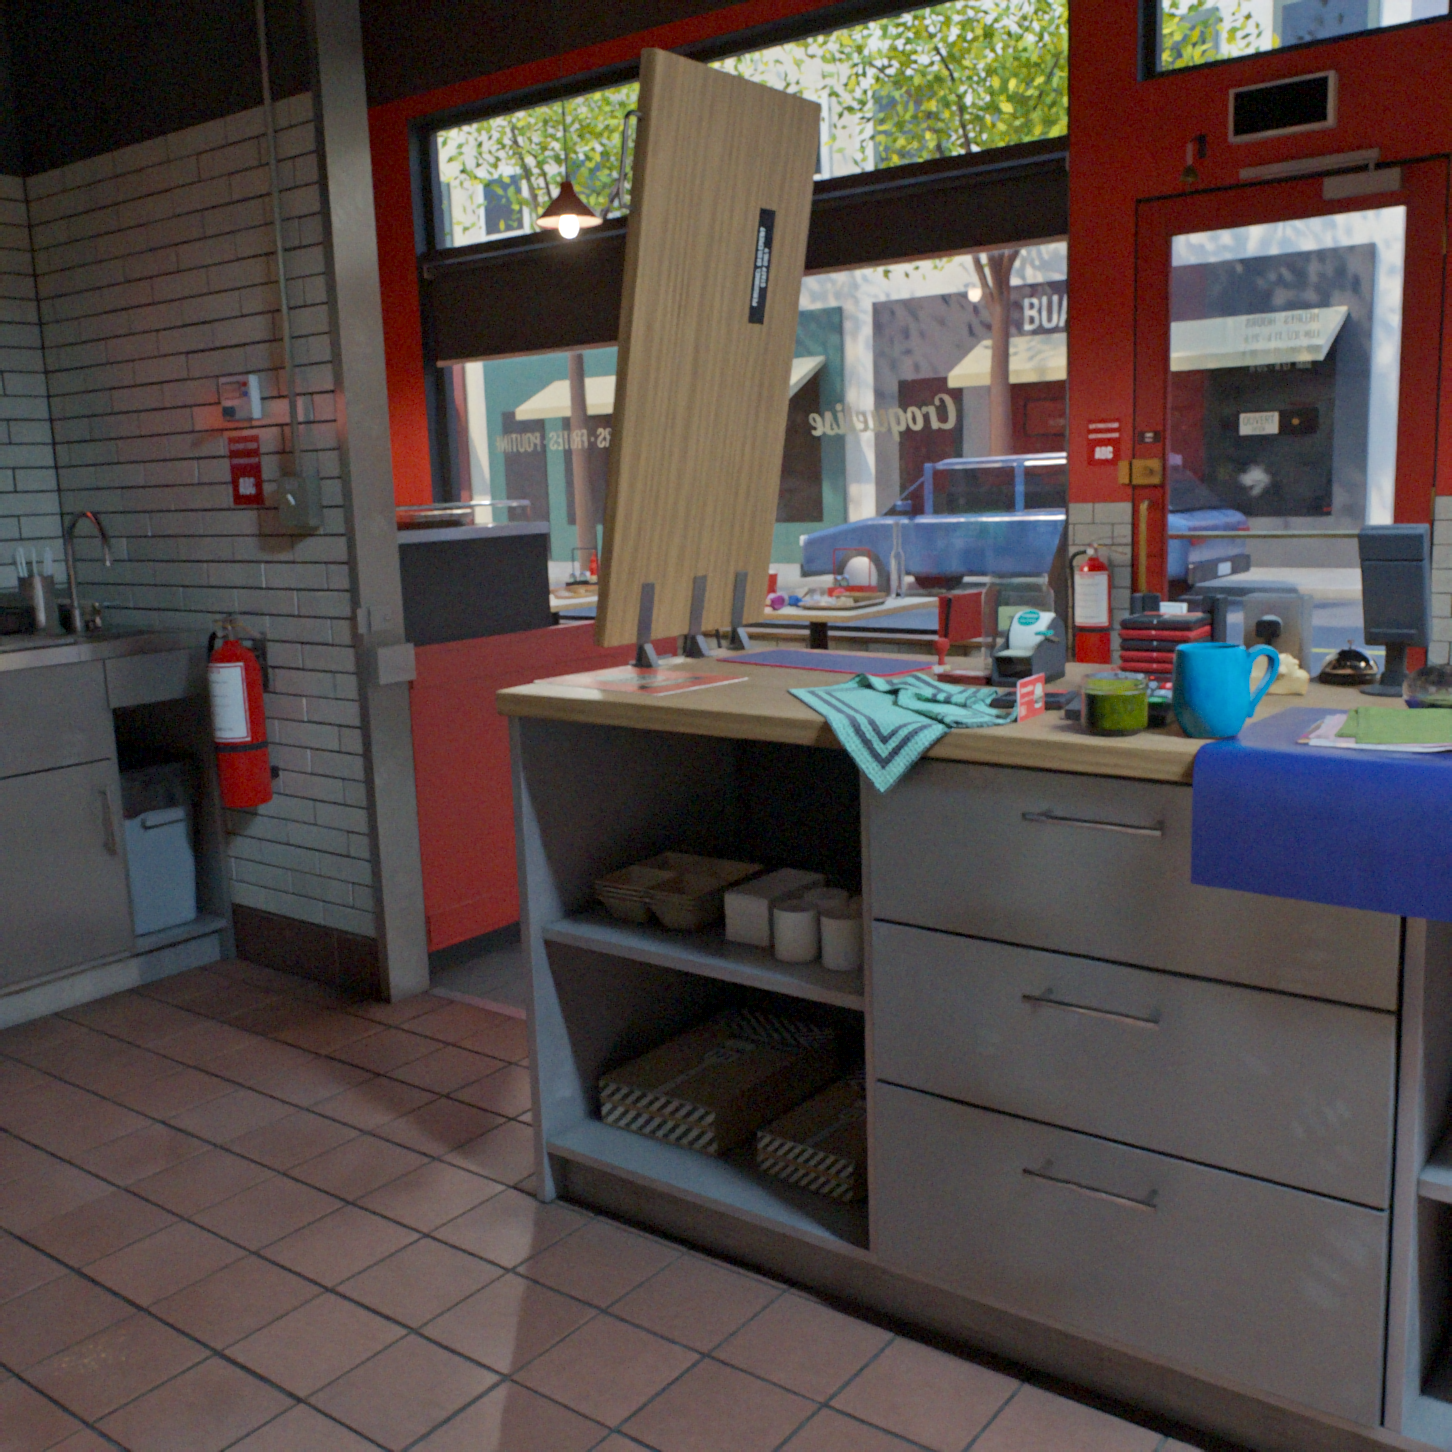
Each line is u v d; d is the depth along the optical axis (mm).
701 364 2540
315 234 3273
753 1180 2330
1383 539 1943
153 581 3886
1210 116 4862
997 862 1858
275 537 3534
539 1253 2368
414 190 7232
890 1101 2019
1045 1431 1881
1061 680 2249
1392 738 1636
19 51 3886
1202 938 1707
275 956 3807
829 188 5816
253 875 3813
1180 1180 1772
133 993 3677
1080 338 5252
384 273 7431
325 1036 3338
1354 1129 1633
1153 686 1895
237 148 3393
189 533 3751
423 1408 1974
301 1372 2064
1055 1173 1876
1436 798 1500
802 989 2131
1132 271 5101
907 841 1936
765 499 2794
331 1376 2053
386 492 3406
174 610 3852
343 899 3589
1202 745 1669
